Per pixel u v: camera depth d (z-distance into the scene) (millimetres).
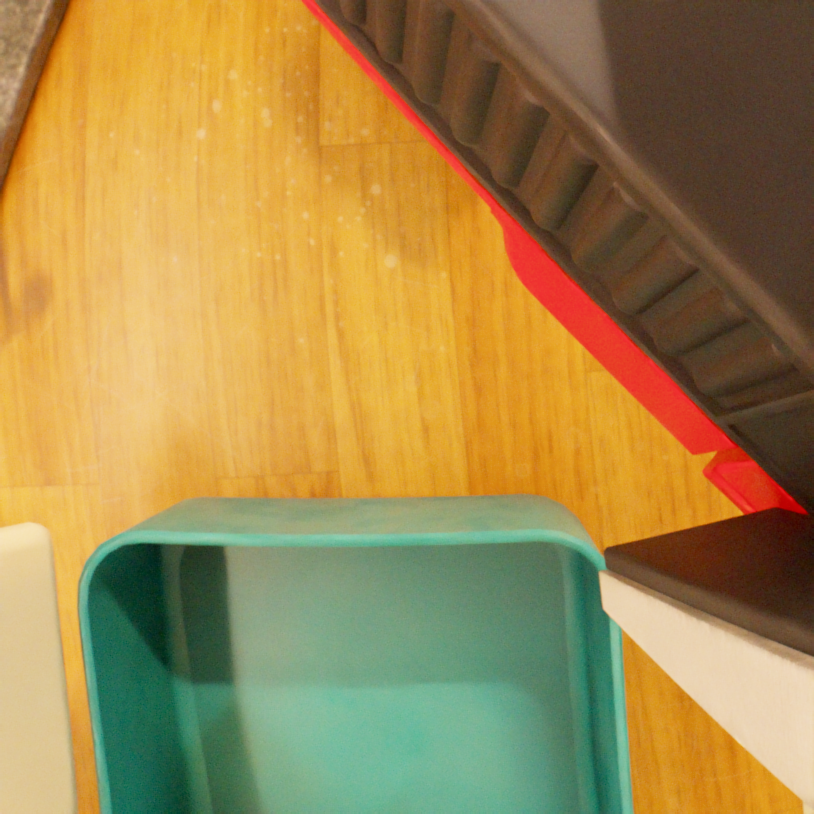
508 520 219
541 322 275
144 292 234
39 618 154
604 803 241
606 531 274
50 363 221
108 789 163
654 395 80
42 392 219
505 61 53
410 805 238
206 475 235
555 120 56
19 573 151
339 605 240
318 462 247
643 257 62
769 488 79
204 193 244
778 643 53
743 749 280
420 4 56
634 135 53
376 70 70
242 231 247
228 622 228
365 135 262
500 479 265
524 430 269
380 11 61
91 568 170
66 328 224
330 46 261
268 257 249
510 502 246
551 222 67
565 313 80
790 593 56
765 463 73
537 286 80
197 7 247
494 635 255
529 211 71
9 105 212
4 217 219
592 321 77
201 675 222
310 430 248
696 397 73
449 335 265
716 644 56
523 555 261
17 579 150
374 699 240
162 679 209
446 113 69
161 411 232
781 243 55
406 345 260
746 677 53
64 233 226
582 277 71
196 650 223
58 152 228
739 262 53
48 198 225
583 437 275
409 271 263
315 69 259
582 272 72
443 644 249
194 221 242
